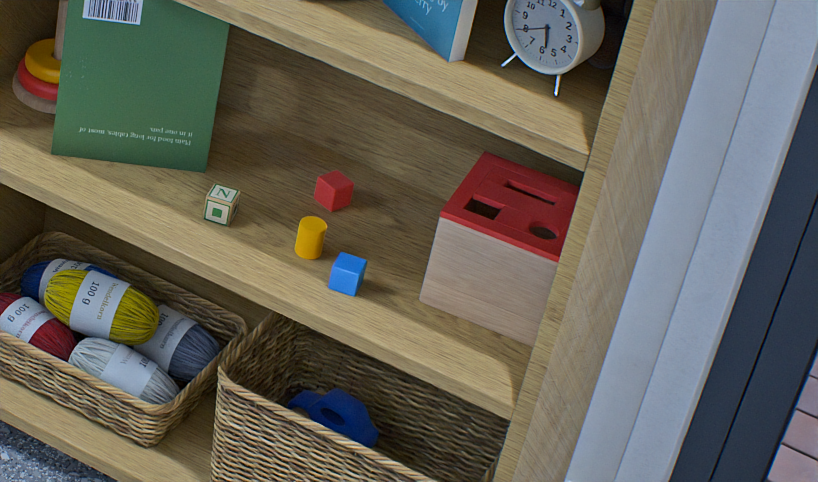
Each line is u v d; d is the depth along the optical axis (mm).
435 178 2482
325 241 2382
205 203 2371
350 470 2595
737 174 2264
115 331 2610
